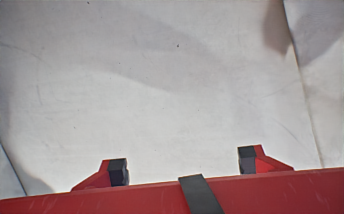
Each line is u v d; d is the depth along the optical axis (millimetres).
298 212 179
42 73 393
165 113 343
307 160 299
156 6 303
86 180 238
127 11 317
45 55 381
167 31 308
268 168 233
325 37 239
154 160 373
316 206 181
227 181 205
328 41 239
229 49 290
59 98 397
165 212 188
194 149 345
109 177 248
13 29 385
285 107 289
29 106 424
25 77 407
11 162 483
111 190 210
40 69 392
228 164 335
